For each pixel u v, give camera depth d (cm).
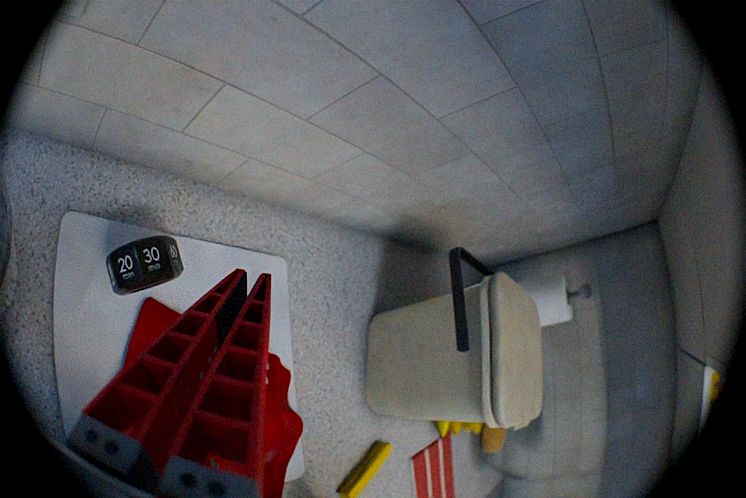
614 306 70.3
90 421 5.8
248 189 38.1
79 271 22.0
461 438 63.6
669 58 17.6
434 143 32.5
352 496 35.7
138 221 28.4
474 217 53.7
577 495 60.7
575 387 72.1
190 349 10.0
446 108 27.3
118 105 20.7
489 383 34.3
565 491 63.6
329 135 30.0
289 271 42.1
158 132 25.4
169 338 10.5
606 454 60.1
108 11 12.4
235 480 6.1
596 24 16.7
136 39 15.5
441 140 32.1
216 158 31.0
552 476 67.8
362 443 43.0
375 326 49.5
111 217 26.1
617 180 42.5
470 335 38.9
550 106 26.7
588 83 23.1
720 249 25.3
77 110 19.3
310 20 17.7
